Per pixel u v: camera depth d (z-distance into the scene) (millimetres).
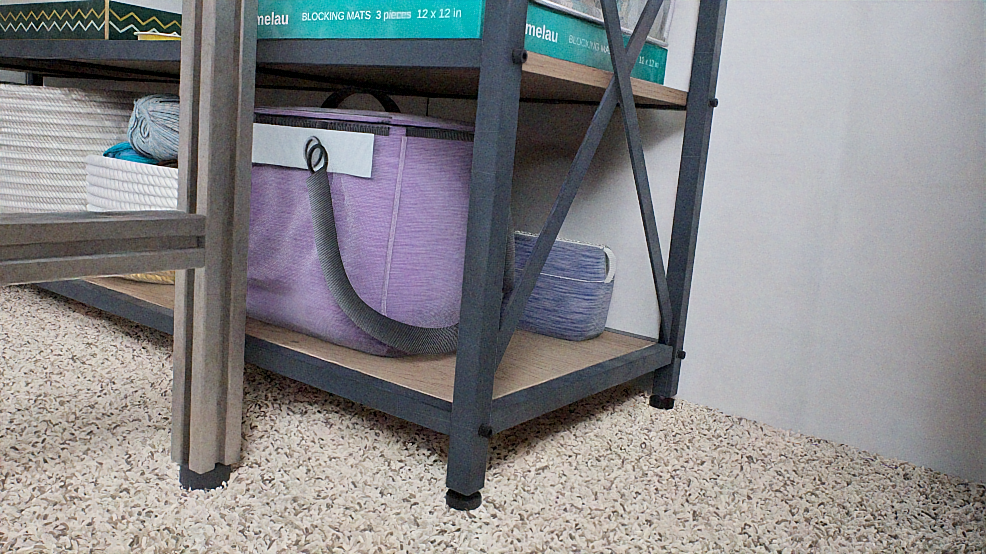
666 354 905
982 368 783
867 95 824
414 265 758
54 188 1135
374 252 745
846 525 676
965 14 768
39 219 496
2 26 1085
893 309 825
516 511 647
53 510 583
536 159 1065
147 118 989
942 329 800
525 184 1078
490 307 609
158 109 986
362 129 746
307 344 790
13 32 1068
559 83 729
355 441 754
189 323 619
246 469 674
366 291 753
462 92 1013
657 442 821
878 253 829
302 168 797
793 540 635
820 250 863
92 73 1458
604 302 907
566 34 709
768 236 894
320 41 687
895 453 834
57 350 948
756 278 905
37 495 607
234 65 594
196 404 615
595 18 736
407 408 660
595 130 717
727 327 930
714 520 659
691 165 889
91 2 949
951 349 797
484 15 582
